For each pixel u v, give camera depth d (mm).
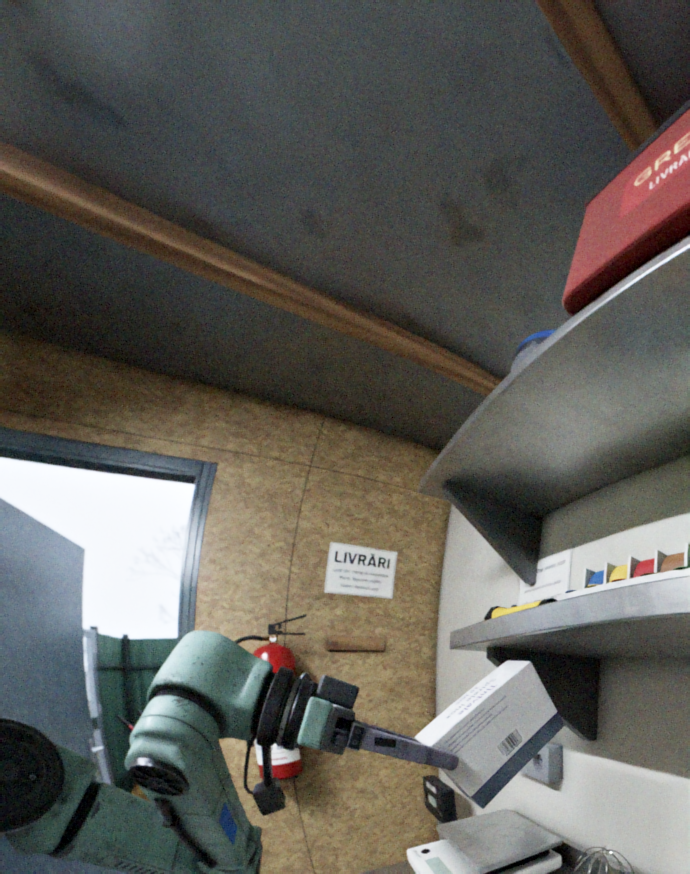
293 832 841
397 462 879
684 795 544
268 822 766
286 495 622
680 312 190
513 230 232
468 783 330
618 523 571
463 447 416
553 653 543
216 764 144
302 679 204
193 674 116
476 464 472
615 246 133
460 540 1036
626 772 619
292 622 763
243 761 690
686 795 542
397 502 936
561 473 528
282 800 202
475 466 478
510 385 295
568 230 246
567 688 580
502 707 346
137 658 1435
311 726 192
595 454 470
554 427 393
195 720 115
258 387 383
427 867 576
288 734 185
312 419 580
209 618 539
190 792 115
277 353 320
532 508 664
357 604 931
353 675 972
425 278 292
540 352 247
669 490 493
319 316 267
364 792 1057
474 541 959
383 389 593
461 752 317
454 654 1090
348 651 941
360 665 986
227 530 511
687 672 518
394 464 873
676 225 106
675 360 260
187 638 119
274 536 638
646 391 318
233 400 363
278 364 351
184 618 474
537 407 345
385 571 980
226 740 639
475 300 382
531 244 268
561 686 568
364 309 315
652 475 509
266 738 172
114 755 1194
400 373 553
